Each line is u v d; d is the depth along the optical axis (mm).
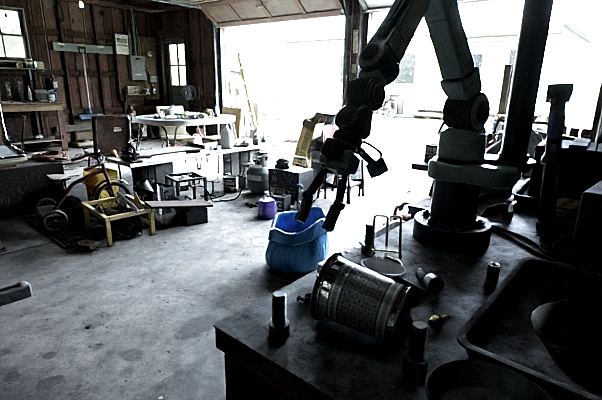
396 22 629
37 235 3362
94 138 4326
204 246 3203
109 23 7961
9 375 1789
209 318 2242
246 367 590
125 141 4556
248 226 3657
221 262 2929
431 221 912
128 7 8087
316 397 493
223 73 7575
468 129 860
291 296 690
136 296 2453
